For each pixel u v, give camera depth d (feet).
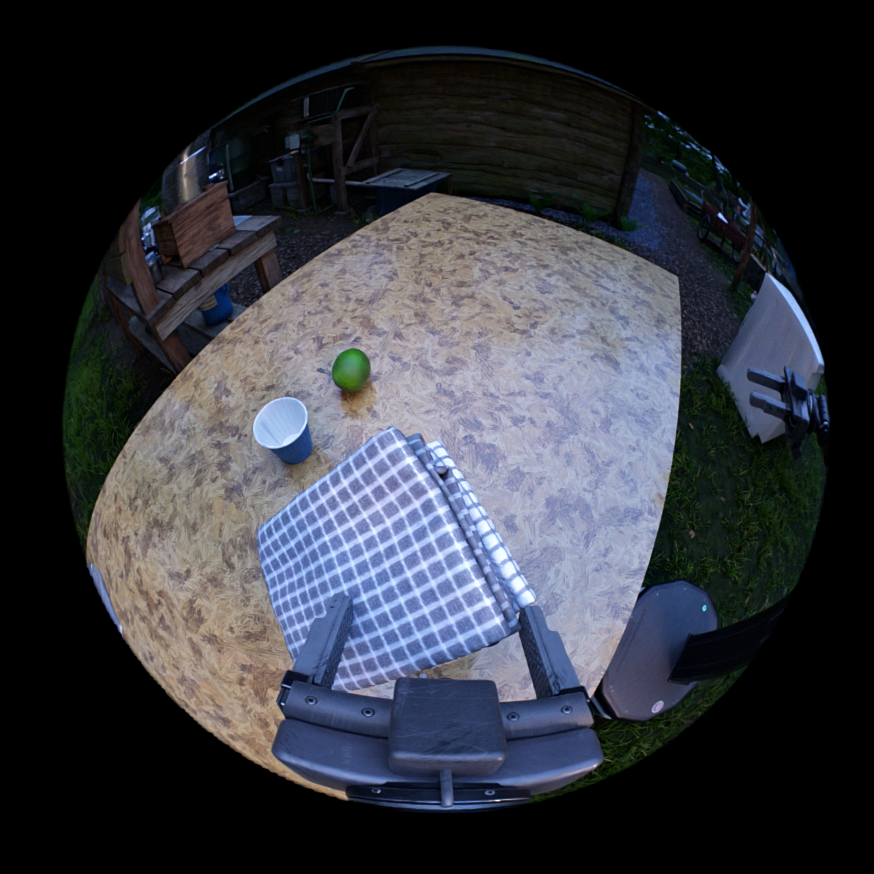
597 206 8.988
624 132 6.098
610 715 2.074
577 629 1.105
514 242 2.602
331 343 1.873
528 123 6.928
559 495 1.415
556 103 5.928
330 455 1.492
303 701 0.279
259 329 1.958
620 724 2.324
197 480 1.384
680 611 2.569
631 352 1.919
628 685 2.202
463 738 0.208
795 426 0.874
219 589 1.119
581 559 1.262
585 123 6.345
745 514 3.793
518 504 1.392
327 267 2.340
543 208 8.588
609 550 1.278
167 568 1.119
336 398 1.662
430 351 1.843
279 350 1.848
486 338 1.912
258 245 3.156
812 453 4.587
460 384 1.724
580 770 0.176
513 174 8.682
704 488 4.249
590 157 7.467
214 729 0.632
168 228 2.172
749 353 4.552
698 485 4.280
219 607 1.074
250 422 1.574
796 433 0.884
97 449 4.223
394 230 2.681
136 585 1.015
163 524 1.236
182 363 2.980
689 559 3.669
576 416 1.639
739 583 3.284
